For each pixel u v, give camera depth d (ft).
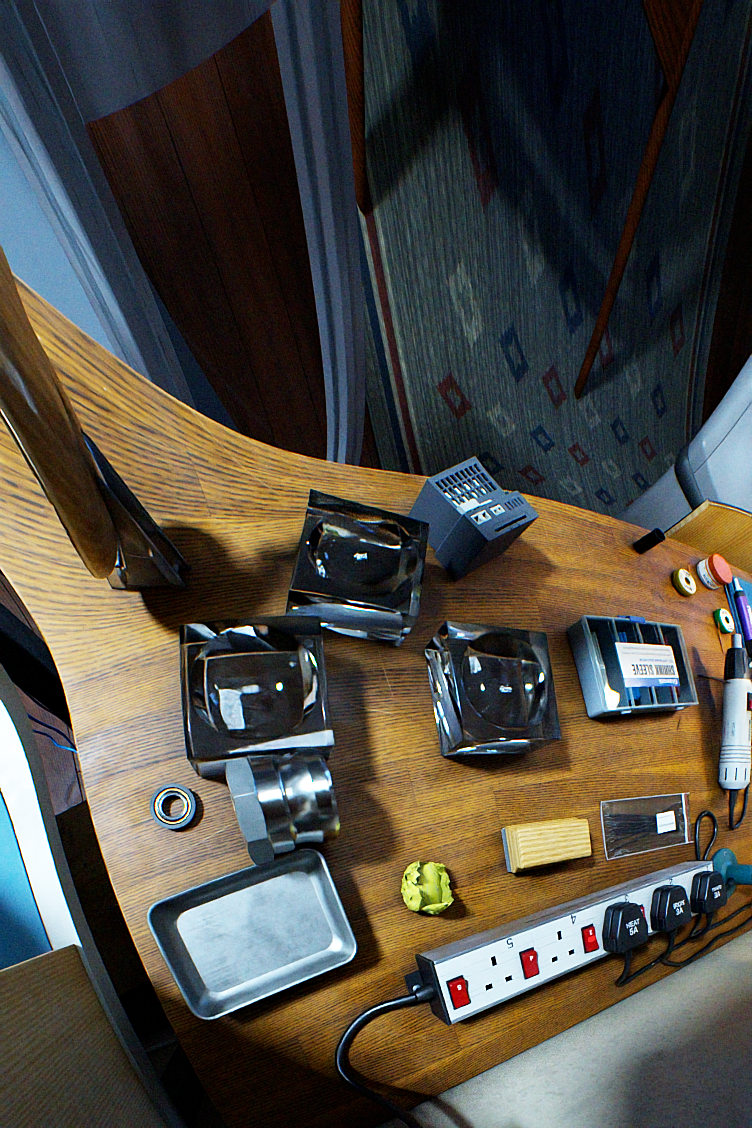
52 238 1.396
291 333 2.162
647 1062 1.316
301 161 1.066
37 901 0.746
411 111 2.355
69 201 0.827
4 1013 0.478
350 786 1.070
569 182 2.852
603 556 1.265
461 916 1.309
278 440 2.202
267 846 0.827
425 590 1.025
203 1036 1.014
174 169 1.950
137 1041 0.990
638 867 1.637
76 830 1.791
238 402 2.084
